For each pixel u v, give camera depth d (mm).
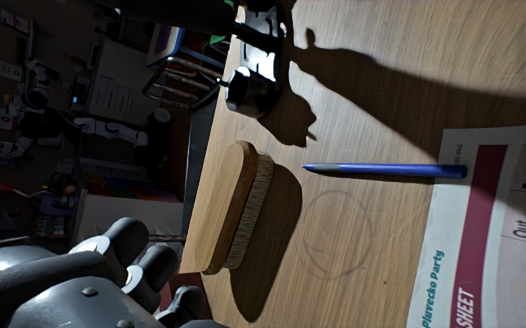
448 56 188
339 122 256
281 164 311
